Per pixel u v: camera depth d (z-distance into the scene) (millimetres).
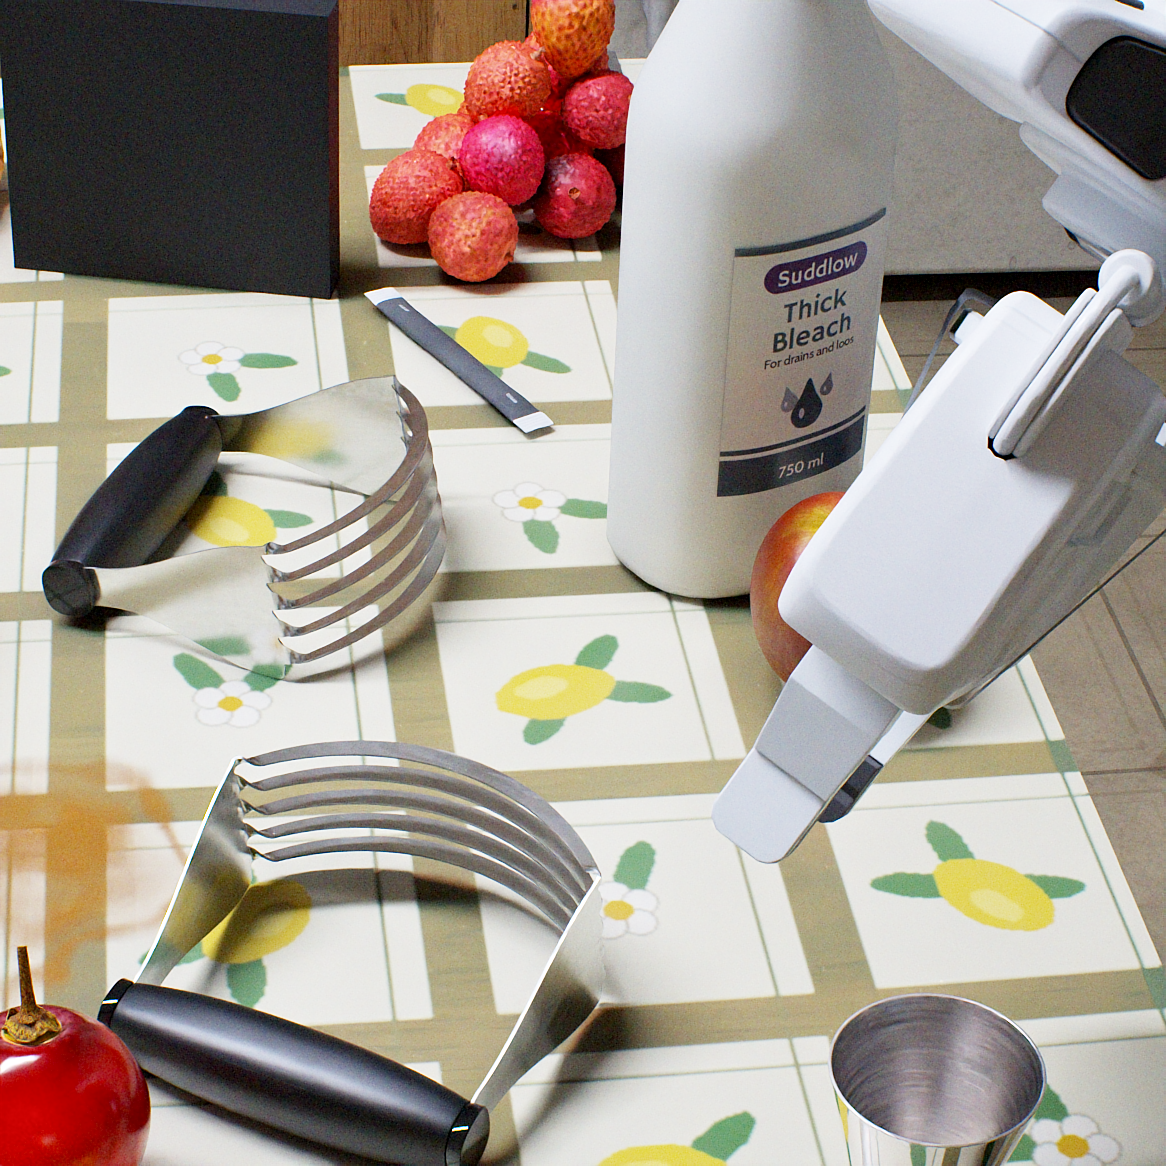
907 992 780
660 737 866
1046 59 516
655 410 890
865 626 505
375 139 1193
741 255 850
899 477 505
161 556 935
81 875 803
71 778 842
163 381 1026
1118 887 816
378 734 862
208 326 1060
